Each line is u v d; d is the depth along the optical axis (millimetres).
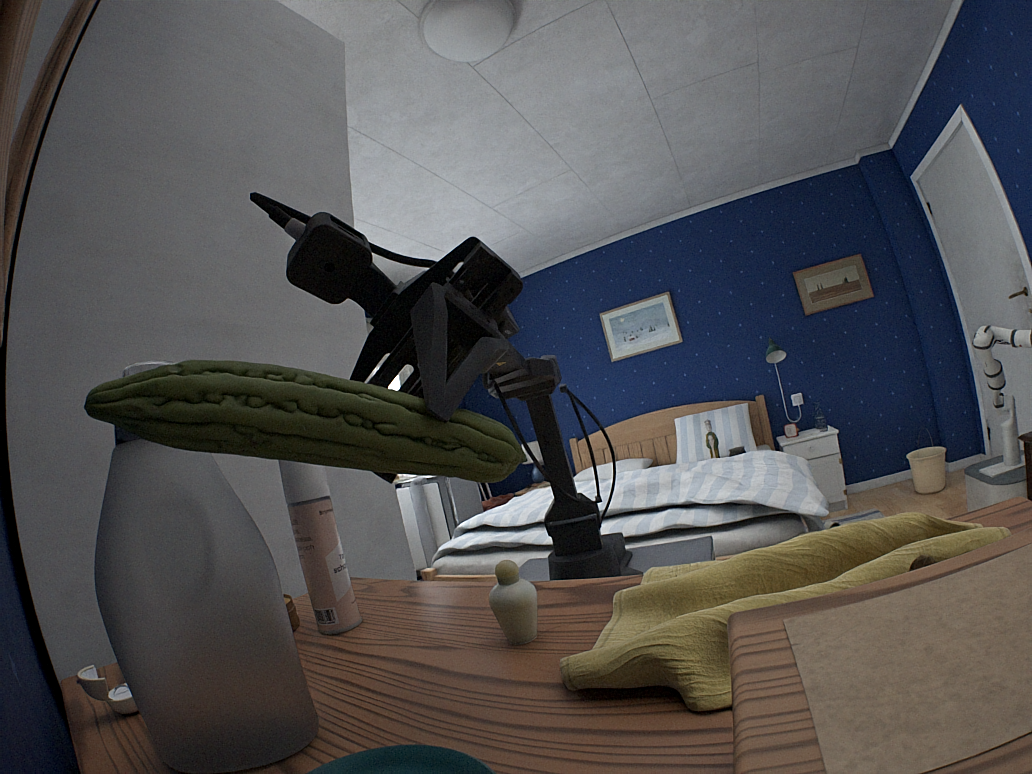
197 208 547
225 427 121
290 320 688
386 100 1549
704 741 154
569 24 1332
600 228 3369
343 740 199
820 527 1215
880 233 2514
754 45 1476
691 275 3260
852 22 1247
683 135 2210
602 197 2852
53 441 324
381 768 155
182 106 518
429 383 179
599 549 749
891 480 2525
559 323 3820
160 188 487
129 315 437
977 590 82
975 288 1822
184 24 504
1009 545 92
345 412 154
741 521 1413
